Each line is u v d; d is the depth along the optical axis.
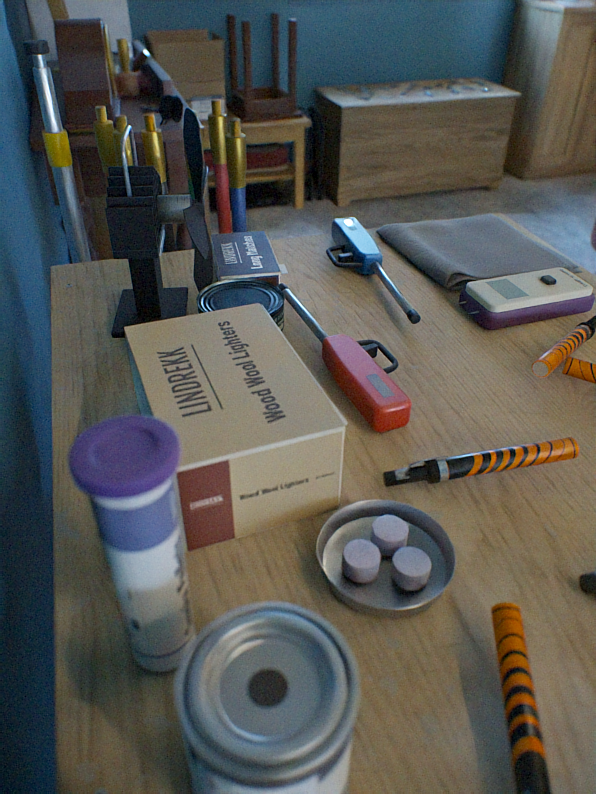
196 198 0.597
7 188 0.849
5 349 0.630
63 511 0.444
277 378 0.442
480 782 0.307
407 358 0.599
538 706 0.336
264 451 0.388
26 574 0.541
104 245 2.292
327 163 3.145
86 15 2.010
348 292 0.703
